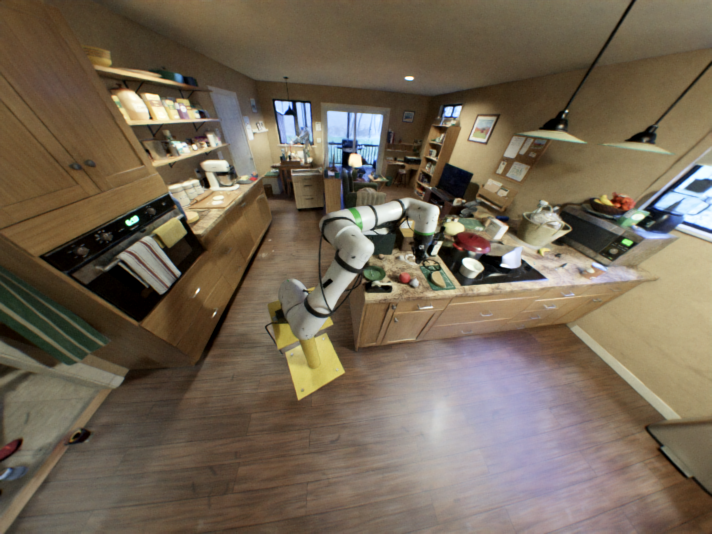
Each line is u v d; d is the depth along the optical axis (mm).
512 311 1442
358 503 944
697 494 983
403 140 5143
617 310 1569
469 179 3155
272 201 4197
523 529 889
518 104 2393
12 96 547
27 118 581
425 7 1079
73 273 702
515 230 1818
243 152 3408
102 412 1149
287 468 1032
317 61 2366
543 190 2157
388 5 1092
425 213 772
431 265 1282
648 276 1336
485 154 2992
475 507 947
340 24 1369
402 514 920
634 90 1413
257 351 1563
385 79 3138
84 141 742
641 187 1413
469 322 1485
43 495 859
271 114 4391
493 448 1146
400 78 2973
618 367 1551
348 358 1570
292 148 4963
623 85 1470
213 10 1243
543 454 1126
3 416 1074
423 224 802
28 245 585
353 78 3251
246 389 1335
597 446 1160
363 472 1039
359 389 1388
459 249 1236
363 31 1457
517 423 1255
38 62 604
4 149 538
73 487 893
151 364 1334
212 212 1733
